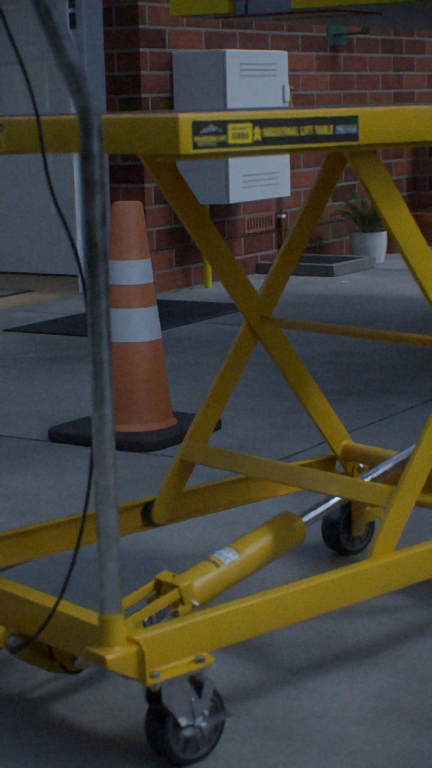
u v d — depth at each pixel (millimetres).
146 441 2907
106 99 5261
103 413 1406
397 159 6783
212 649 1532
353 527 2196
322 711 1654
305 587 1610
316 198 2095
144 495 2589
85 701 1700
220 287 5476
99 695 1716
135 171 5244
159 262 5339
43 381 3694
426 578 1739
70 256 5938
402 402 3319
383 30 6583
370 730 1601
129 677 1473
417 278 1711
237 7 3318
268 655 1826
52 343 4285
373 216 6016
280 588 1599
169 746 1503
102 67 5233
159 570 2170
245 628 1559
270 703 1680
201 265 5557
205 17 3426
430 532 2323
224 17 3400
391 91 6687
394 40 6674
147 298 2995
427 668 1770
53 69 5840
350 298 5076
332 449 2167
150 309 3000
